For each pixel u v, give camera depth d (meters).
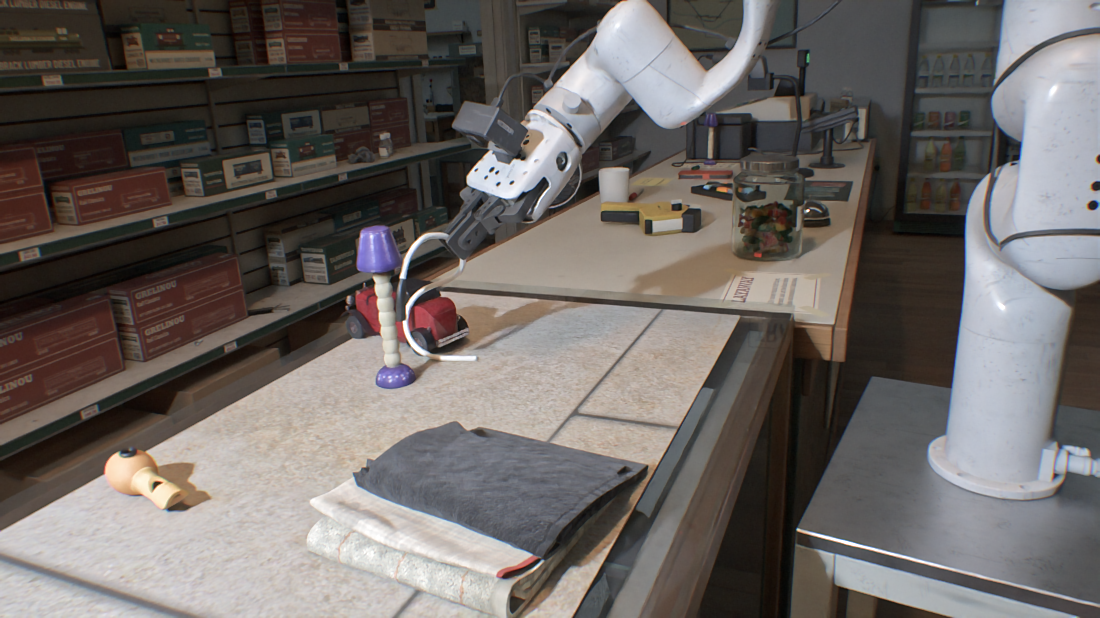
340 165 3.001
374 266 0.764
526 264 1.408
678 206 1.604
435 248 3.433
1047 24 0.634
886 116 5.725
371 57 3.087
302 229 2.969
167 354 2.268
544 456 0.601
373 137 3.341
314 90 3.122
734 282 1.239
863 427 0.894
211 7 2.612
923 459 0.818
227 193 2.427
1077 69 0.576
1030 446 0.735
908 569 0.665
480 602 0.463
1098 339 3.396
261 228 2.912
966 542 0.678
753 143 2.809
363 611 0.477
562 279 1.301
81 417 1.915
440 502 0.527
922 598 0.668
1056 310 0.699
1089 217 0.598
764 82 2.185
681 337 0.917
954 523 0.706
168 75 2.072
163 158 2.363
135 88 2.369
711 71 0.815
